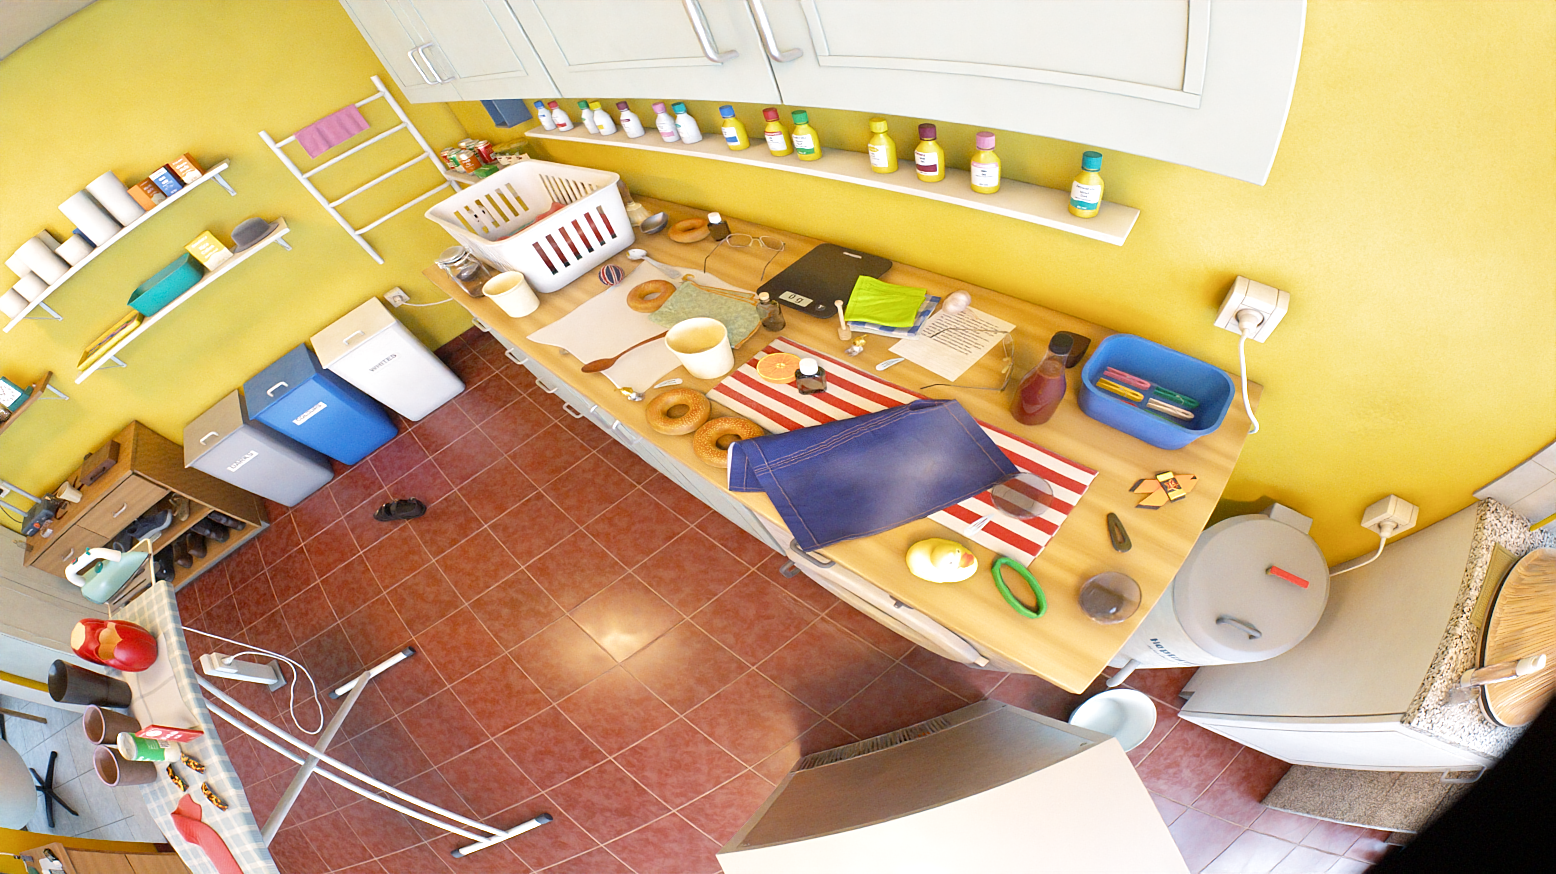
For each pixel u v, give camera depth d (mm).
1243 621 461
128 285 1537
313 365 1925
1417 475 341
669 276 1174
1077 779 289
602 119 1224
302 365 1944
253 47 1438
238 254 1632
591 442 1952
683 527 1576
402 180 2084
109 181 1220
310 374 1872
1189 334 626
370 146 1927
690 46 494
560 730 1090
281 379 1911
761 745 956
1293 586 455
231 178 1641
